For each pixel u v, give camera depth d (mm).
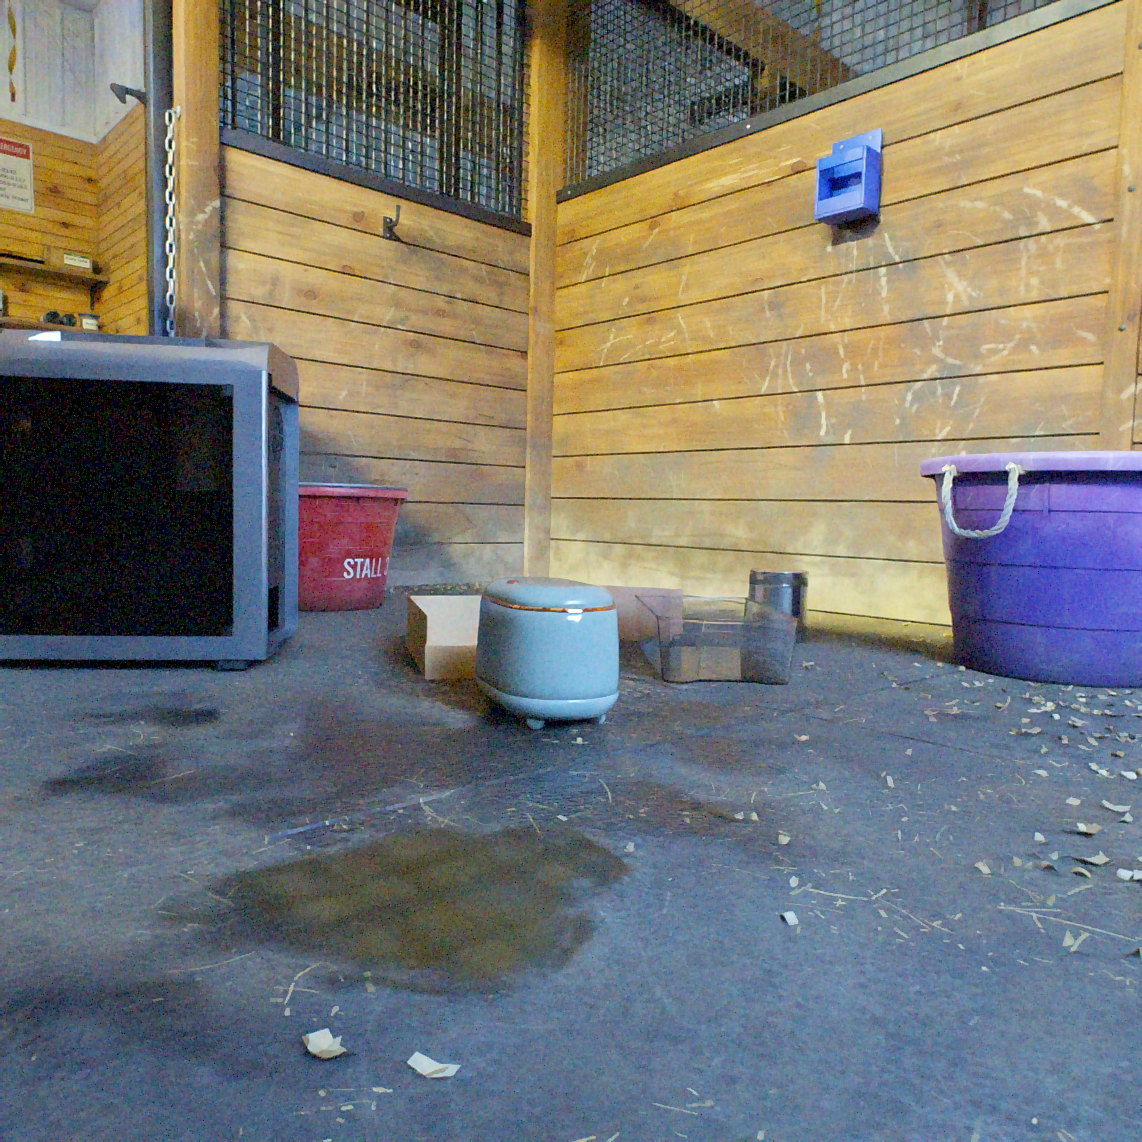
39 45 6040
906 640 1851
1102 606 1344
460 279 2872
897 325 2194
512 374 3042
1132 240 1812
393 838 676
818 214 2244
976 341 2054
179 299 2310
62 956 494
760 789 822
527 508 3109
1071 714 1178
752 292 2519
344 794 778
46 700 1112
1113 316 1840
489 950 509
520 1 2987
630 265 2852
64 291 6227
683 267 2690
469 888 590
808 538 2393
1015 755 965
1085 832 727
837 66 4295
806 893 599
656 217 2767
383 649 1566
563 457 3112
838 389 2319
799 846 683
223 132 2331
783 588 1735
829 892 601
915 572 2175
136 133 5685
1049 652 1385
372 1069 401
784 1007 460
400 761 883
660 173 2750
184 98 2250
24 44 5973
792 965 503
